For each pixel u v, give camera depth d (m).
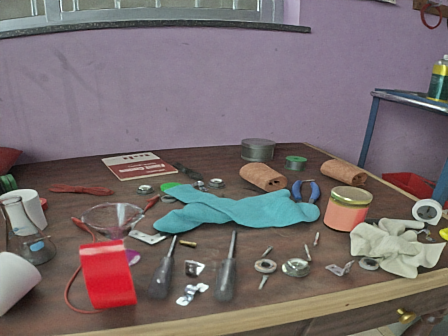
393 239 0.530
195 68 0.928
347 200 0.566
